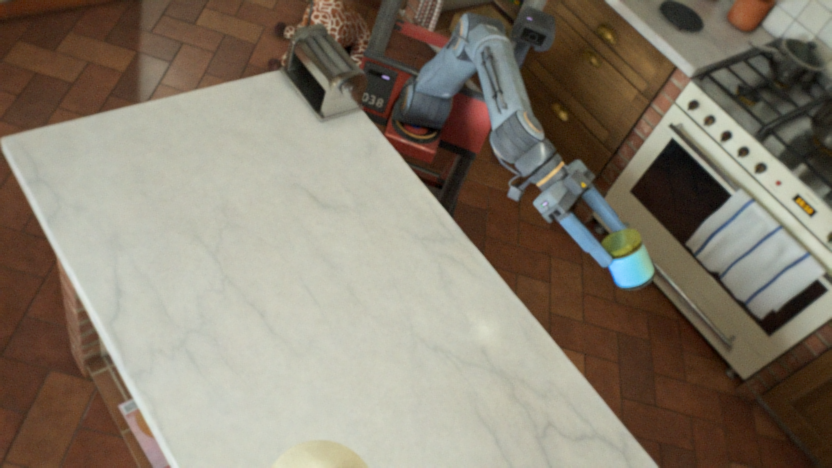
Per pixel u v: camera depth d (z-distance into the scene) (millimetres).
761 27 2838
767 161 2398
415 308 1513
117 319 1303
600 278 2991
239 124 1686
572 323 2798
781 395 2655
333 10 3029
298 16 3475
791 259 2379
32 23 2936
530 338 1553
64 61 2857
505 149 1296
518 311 1589
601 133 2902
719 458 2610
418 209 1688
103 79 2859
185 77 3000
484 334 1523
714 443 2645
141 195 1484
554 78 2994
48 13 2995
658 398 2696
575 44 2854
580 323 2810
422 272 1577
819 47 2703
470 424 1384
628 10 2601
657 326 2920
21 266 2272
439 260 1612
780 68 2593
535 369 1507
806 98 2677
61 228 1382
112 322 1297
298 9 3509
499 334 1535
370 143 1776
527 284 2853
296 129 1731
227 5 3368
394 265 1566
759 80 2651
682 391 2751
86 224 1404
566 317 2811
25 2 2900
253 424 1259
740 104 2430
